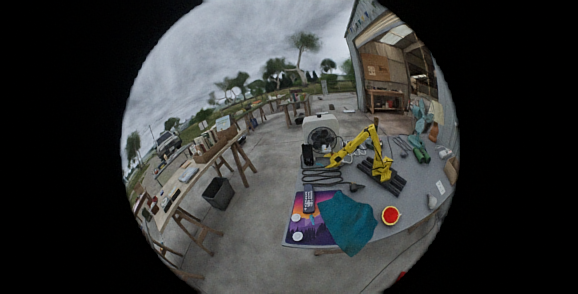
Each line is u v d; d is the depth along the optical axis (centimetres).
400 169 43.6
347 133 249.8
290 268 63.3
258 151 267.4
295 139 278.6
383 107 321.0
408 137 59.6
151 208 33.6
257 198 148.6
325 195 48.1
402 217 23.7
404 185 34.6
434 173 25.4
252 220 118.2
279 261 71.2
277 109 686.5
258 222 115.1
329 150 50.9
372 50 247.9
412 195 28.0
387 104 303.2
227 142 137.1
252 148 288.9
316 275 52.3
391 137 70.3
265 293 36.4
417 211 20.3
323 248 28.4
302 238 33.3
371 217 28.9
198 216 122.6
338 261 59.6
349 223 32.7
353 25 144.1
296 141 268.7
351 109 410.1
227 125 149.9
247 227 109.7
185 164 111.7
